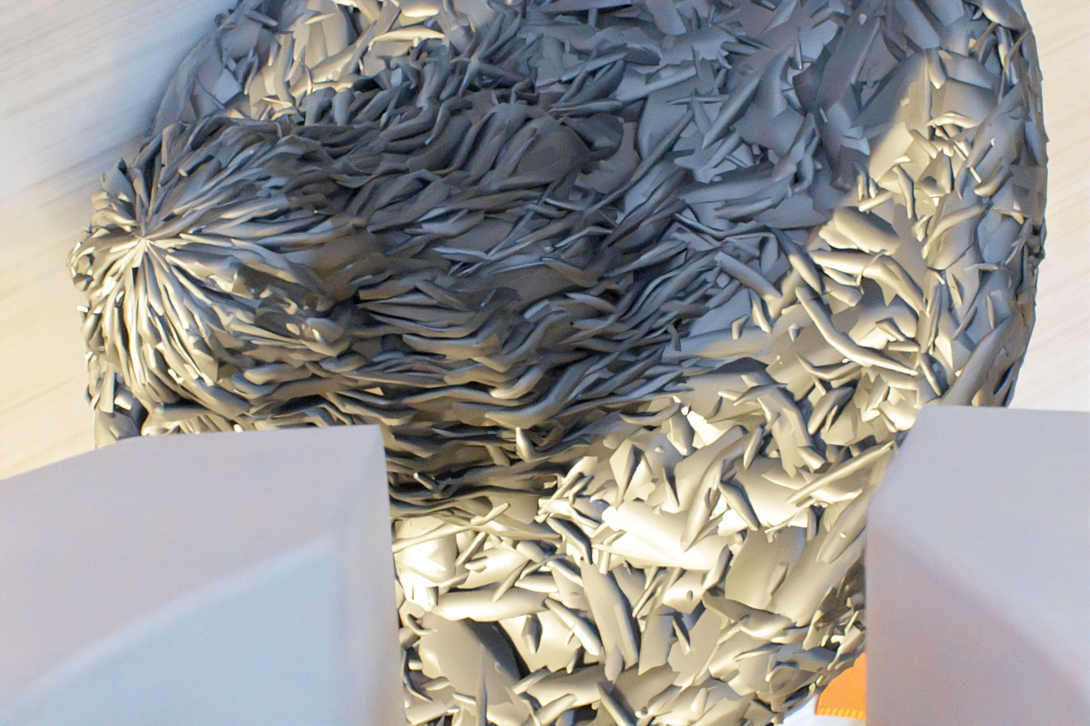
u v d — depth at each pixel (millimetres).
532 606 204
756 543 196
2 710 73
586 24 210
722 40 206
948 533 88
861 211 198
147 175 172
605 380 196
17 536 94
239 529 94
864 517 191
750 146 203
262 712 88
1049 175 294
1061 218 298
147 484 104
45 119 232
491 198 185
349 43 224
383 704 110
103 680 78
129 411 225
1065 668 73
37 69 229
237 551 90
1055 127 290
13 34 226
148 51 233
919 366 192
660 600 199
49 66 229
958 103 195
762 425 198
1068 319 307
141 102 235
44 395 246
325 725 93
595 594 201
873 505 93
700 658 195
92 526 96
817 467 195
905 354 193
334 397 181
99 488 103
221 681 86
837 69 201
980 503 93
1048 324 306
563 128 195
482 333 183
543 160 193
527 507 202
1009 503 93
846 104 201
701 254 199
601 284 192
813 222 199
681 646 197
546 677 202
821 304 198
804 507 195
